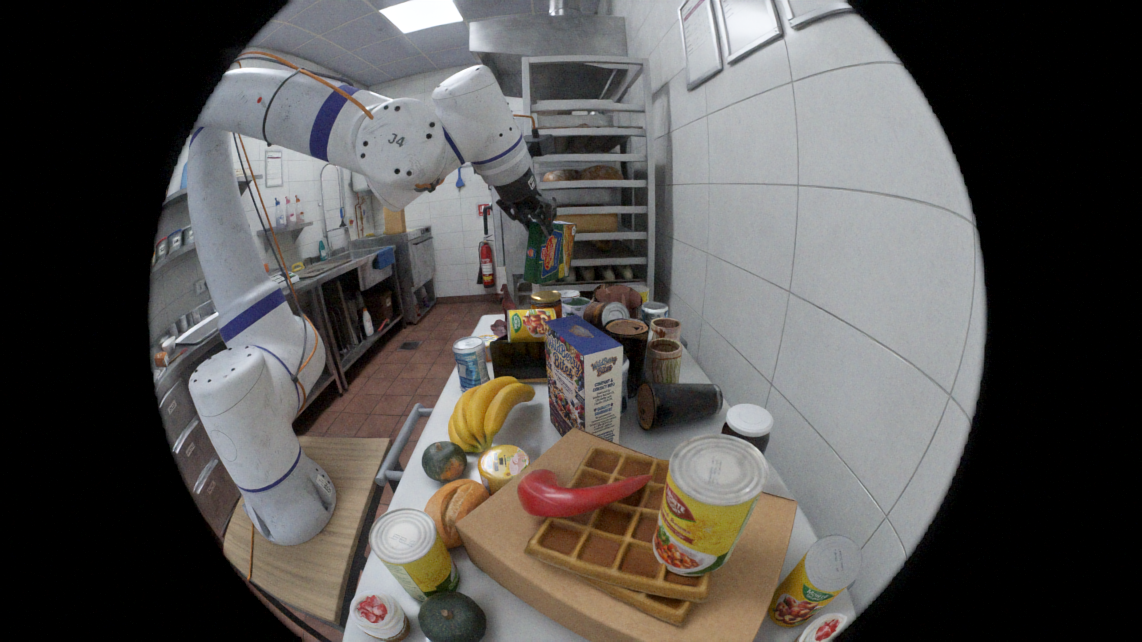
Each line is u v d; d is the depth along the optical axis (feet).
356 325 10.152
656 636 0.611
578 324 1.767
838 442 1.354
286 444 1.208
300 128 0.866
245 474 0.955
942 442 0.612
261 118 0.775
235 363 1.029
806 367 1.698
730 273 2.654
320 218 8.957
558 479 1.239
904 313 0.951
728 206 2.562
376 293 10.570
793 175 1.659
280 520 1.055
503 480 1.414
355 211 11.038
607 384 1.545
